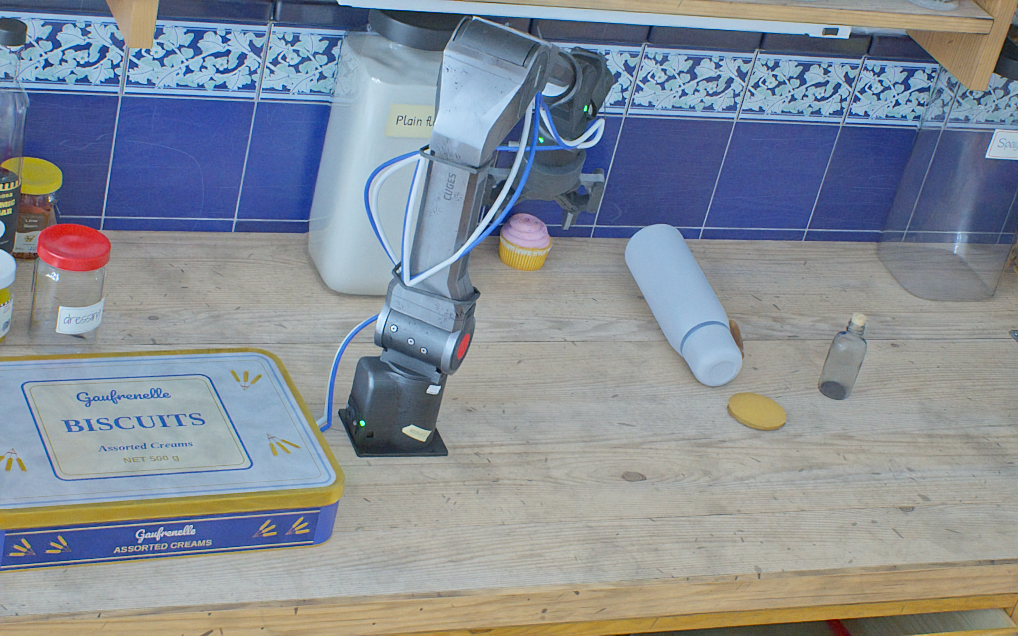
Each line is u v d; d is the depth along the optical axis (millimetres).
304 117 2370
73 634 1817
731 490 2193
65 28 2213
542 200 2546
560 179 2320
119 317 2214
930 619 2405
